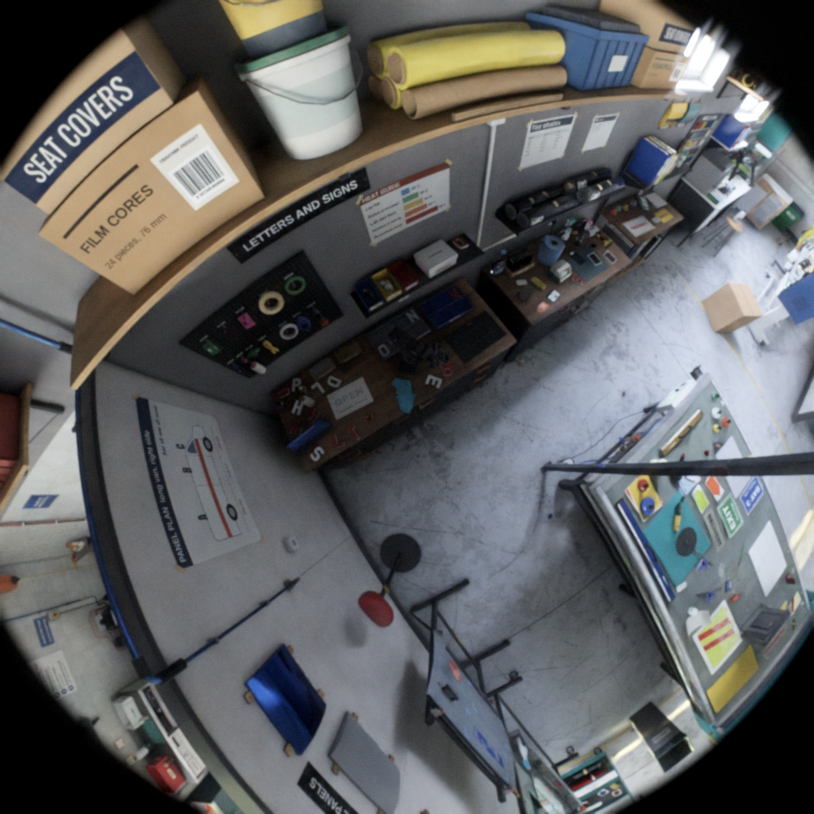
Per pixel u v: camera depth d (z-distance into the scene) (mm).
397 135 540
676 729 1051
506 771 785
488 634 2079
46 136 155
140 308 504
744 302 2031
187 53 299
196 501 1029
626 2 350
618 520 1456
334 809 412
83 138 201
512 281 1991
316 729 657
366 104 623
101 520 580
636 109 1035
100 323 525
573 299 1900
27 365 567
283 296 1262
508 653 1994
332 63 348
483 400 2669
